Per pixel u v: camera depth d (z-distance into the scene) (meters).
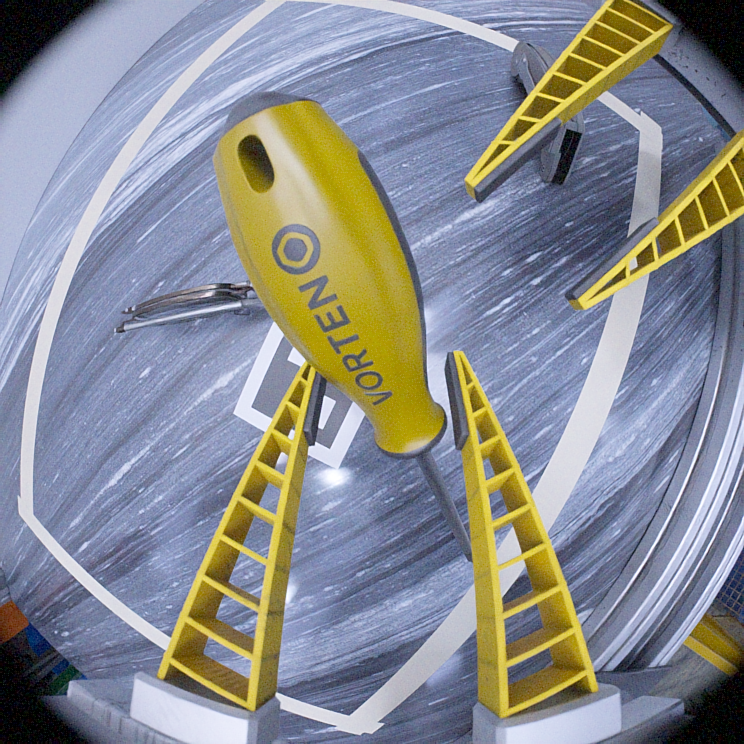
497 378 0.175
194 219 0.177
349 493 0.177
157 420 0.179
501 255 0.174
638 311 0.172
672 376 0.172
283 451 0.080
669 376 0.172
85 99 0.155
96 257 0.178
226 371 0.177
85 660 0.188
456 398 0.083
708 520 0.133
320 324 0.060
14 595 0.190
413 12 0.170
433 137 0.173
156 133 0.176
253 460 0.068
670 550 0.141
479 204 0.173
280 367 0.177
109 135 0.177
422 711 0.180
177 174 0.176
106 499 0.181
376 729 0.181
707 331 0.171
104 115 0.177
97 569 0.183
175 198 0.177
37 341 0.181
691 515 0.138
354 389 0.073
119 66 0.161
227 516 0.057
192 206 0.176
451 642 0.178
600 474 0.174
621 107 0.168
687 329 0.171
